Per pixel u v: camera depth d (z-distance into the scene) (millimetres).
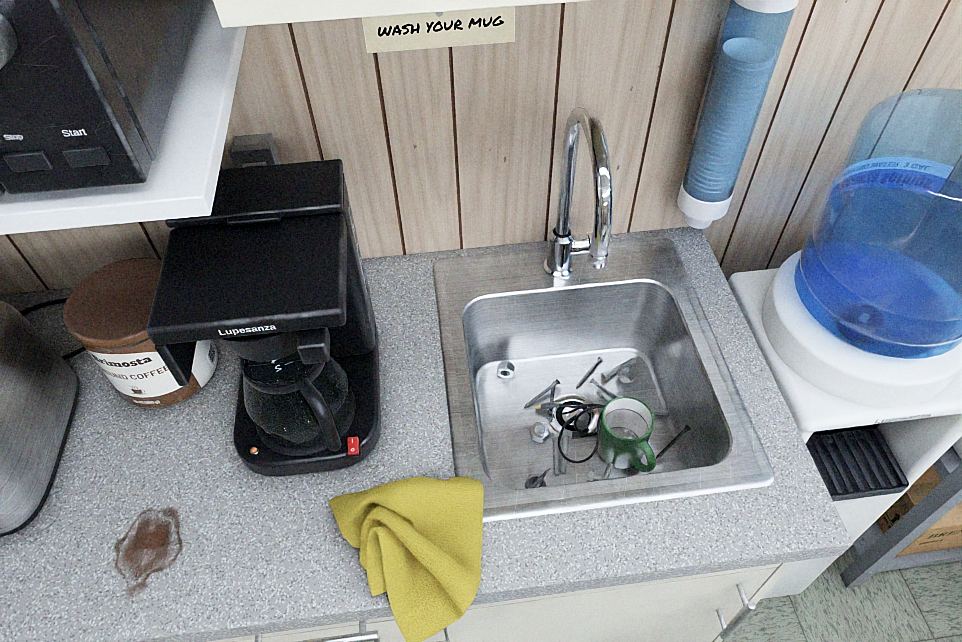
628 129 1068
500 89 986
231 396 1023
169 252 761
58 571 859
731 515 895
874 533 1688
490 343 1228
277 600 833
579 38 941
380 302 1139
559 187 1045
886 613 1682
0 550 877
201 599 835
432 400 1014
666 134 1085
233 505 912
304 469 921
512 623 1083
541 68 969
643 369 1253
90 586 847
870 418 1015
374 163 1056
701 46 974
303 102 962
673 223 1239
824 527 883
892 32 996
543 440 1147
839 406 1023
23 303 1147
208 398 1022
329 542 879
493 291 1148
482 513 890
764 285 1180
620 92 1015
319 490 925
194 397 1023
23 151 529
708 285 1154
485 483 926
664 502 908
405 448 964
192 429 988
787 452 952
